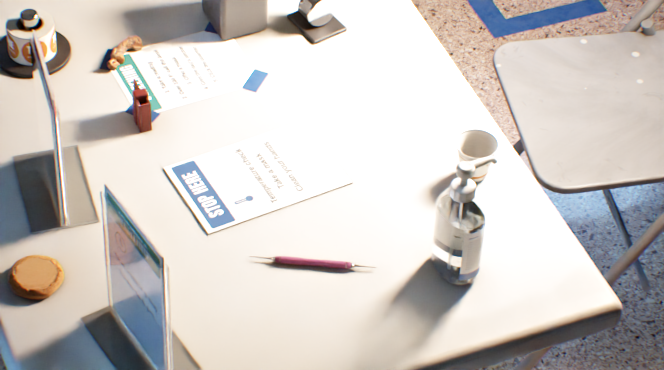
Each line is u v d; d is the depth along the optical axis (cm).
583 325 238.1
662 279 344.4
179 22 276.5
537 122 306.1
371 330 234.6
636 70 316.3
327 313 236.4
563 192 295.9
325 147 257.9
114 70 268.2
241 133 259.7
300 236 245.9
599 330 240.4
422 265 242.9
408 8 280.7
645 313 338.2
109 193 220.0
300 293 238.7
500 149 259.3
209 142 258.2
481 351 233.6
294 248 244.3
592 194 359.8
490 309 237.9
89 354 230.2
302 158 256.2
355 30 276.6
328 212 249.3
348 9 280.1
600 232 352.5
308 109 263.8
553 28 395.3
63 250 242.6
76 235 244.6
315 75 269.0
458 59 387.0
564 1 402.0
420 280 241.0
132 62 269.6
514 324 236.2
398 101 265.7
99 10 277.8
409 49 273.9
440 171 255.7
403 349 232.6
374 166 255.9
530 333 235.6
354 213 249.3
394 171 255.4
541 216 250.1
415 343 233.3
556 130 304.8
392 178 254.4
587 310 238.4
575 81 313.7
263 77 268.2
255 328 234.2
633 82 314.1
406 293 239.3
